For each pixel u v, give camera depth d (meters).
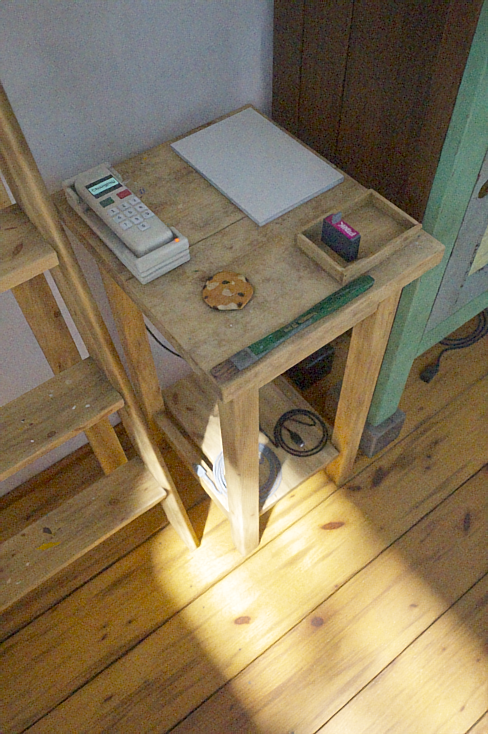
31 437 0.811
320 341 0.795
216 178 0.841
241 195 0.820
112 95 0.835
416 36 0.701
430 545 1.225
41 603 1.176
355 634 1.134
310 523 1.256
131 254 0.725
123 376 0.840
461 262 0.967
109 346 0.795
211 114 0.963
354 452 1.214
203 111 0.950
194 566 1.210
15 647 1.133
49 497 1.299
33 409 0.829
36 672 1.108
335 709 1.066
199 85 0.913
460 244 0.918
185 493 1.298
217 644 1.129
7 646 1.134
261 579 1.194
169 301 0.728
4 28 0.696
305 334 0.696
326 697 1.077
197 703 1.075
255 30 0.910
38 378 1.114
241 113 0.926
